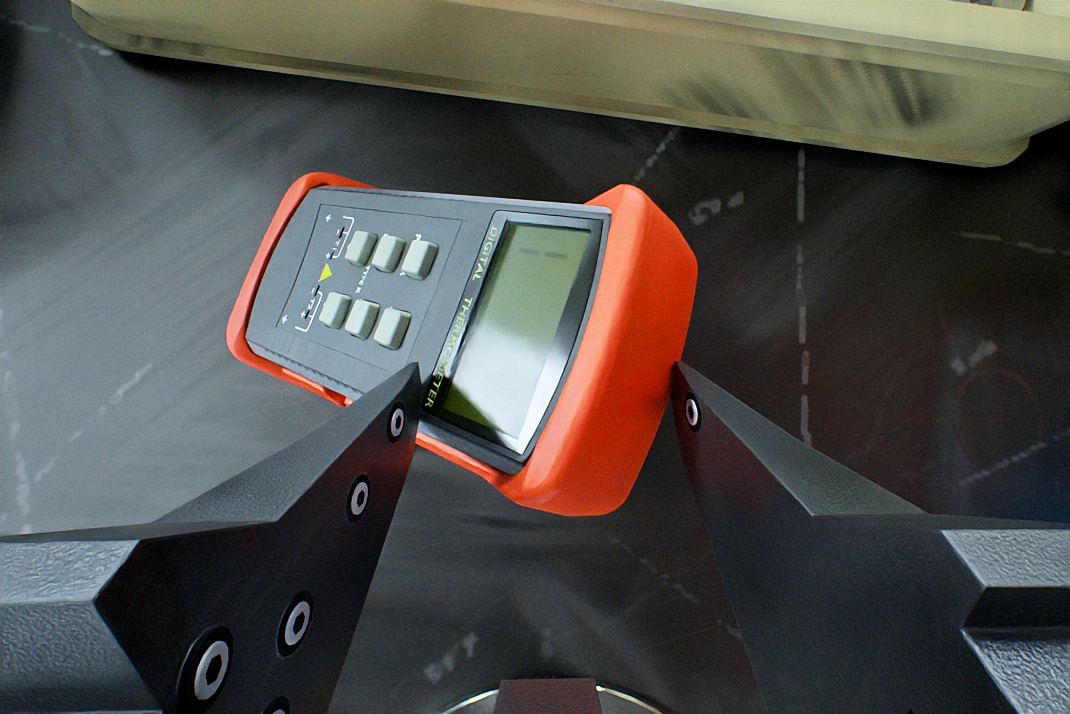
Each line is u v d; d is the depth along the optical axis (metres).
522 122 0.230
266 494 0.076
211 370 0.208
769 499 0.083
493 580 0.204
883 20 0.148
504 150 0.228
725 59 0.185
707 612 0.208
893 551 0.058
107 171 0.215
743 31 0.150
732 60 0.185
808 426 0.221
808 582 0.074
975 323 0.232
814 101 0.205
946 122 0.210
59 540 0.050
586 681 0.055
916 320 0.230
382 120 0.226
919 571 0.054
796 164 0.237
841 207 0.235
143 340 0.207
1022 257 0.238
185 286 0.211
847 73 0.185
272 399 0.208
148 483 0.201
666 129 0.235
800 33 0.148
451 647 0.200
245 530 0.064
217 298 0.212
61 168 0.214
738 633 0.208
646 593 0.207
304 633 0.078
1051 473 0.225
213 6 0.187
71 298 0.208
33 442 0.200
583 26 0.176
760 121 0.225
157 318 0.209
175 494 0.201
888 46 0.150
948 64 0.154
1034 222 0.241
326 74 0.215
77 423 0.202
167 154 0.218
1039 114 0.198
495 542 0.206
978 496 0.222
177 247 0.213
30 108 0.217
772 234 0.231
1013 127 0.208
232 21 0.194
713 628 0.207
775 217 0.232
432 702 0.197
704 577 0.210
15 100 0.217
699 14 0.146
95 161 0.216
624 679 0.203
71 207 0.213
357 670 0.197
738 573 0.095
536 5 0.148
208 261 0.213
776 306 0.227
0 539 0.052
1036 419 0.228
